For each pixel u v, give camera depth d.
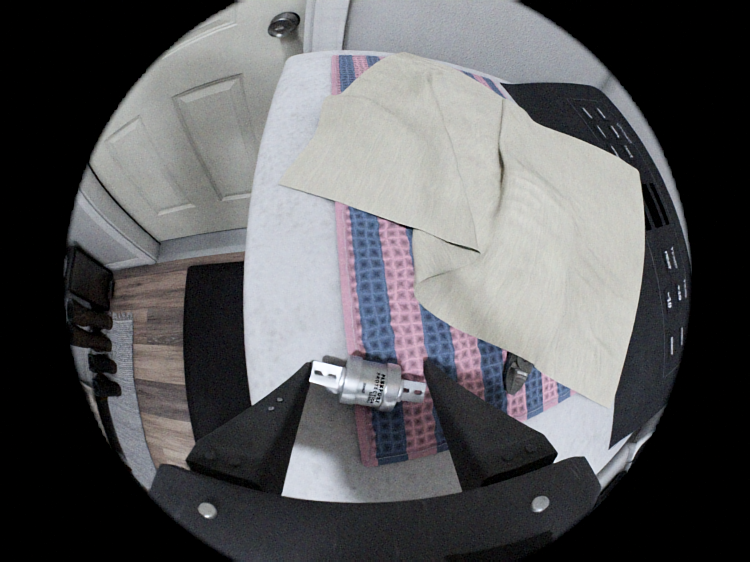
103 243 0.663
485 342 0.177
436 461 0.149
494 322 0.175
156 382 0.836
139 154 0.470
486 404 0.098
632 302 0.204
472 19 0.255
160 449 0.716
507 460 0.061
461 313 0.179
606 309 0.211
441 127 0.219
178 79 0.312
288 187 0.195
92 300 0.677
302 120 0.220
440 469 0.147
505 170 0.211
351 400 0.129
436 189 0.194
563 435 0.165
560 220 0.192
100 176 0.410
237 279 1.050
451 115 0.249
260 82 0.443
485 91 0.292
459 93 0.272
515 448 0.066
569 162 0.268
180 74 0.300
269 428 0.082
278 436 0.080
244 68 0.383
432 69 0.275
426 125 0.217
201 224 0.984
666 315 0.166
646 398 0.157
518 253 0.180
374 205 0.189
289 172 0.198
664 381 0.140
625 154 0.222
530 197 0.191
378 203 0.189
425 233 0.183
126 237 0.717
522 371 0.168
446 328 0.176
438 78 0.275
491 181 0.224
